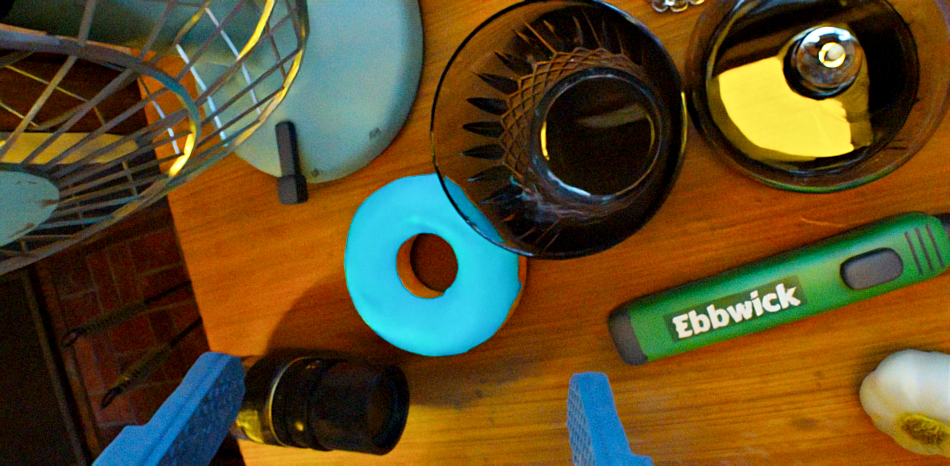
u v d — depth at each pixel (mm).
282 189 307
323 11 290
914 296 239
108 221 202
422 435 335
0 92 806
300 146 313
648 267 277
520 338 305
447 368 323
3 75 815
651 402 285
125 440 152
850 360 251
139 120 1013
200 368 185
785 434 265
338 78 295
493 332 282
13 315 1703
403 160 317
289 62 288
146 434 155
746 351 266
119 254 1647
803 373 259
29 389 1696
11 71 826
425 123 309
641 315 260
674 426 282
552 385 302
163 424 159
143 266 1617
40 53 849
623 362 287
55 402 1753
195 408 168
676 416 281
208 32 248
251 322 370
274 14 280
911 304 240
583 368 295
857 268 221
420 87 307
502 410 314
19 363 1688
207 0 223
